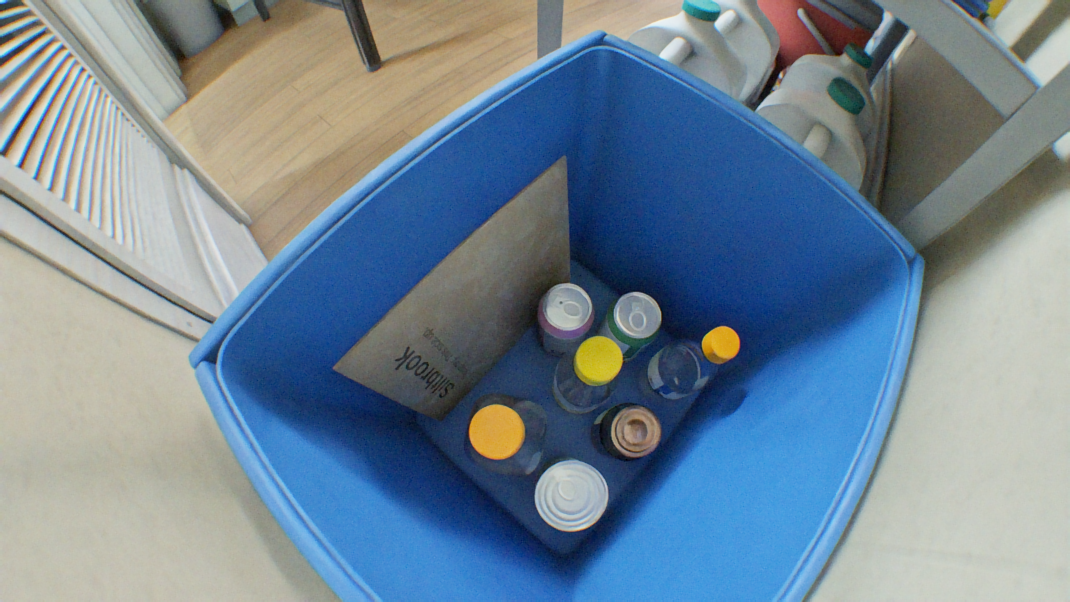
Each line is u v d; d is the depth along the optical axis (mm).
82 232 109
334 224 176
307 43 876
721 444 299
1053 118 59
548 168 322
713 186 278
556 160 324
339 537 129
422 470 319
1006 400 78
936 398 131
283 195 624
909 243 177
